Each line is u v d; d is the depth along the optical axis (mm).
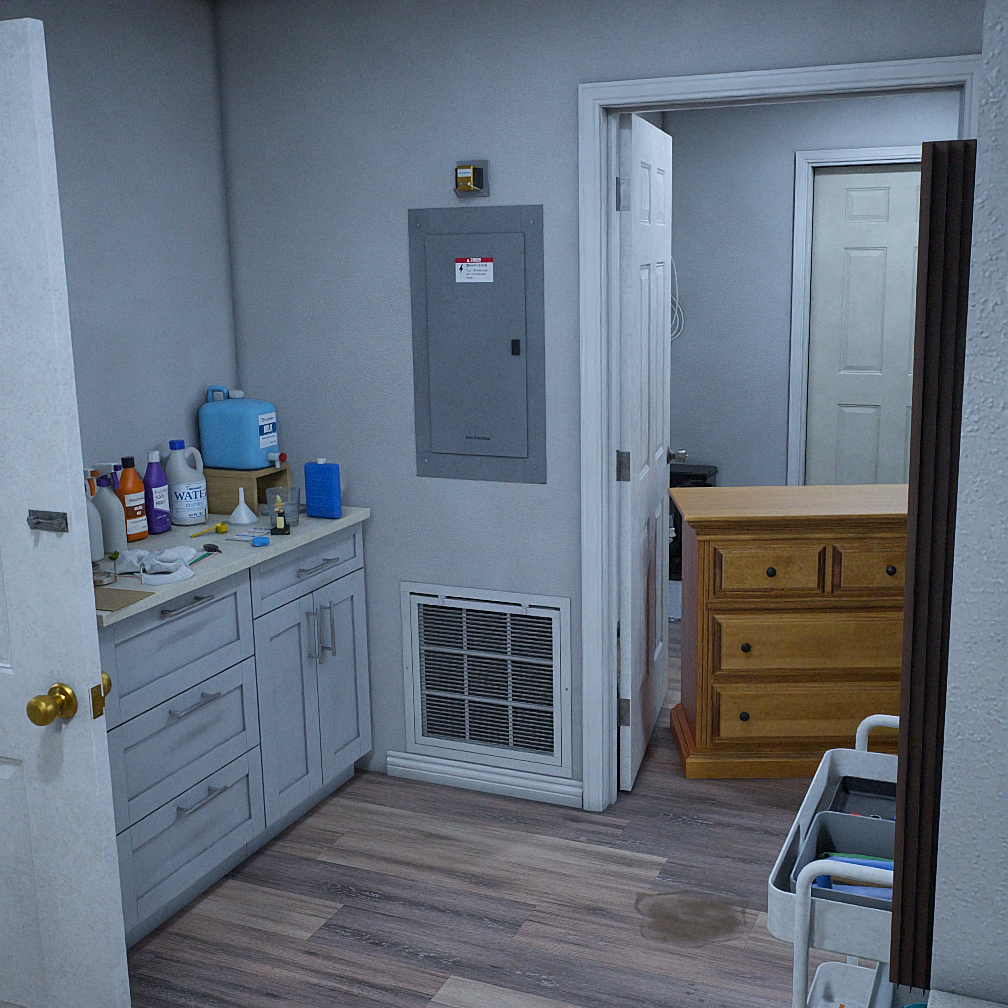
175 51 3622
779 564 3847
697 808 3768
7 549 2135
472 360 3643
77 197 3298
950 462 1240
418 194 3620
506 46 3427
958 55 2981
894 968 1391
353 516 3745
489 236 3547
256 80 3762
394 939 3089
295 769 3606
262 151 3801
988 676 1215
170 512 3641
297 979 2928
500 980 2908
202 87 3746
